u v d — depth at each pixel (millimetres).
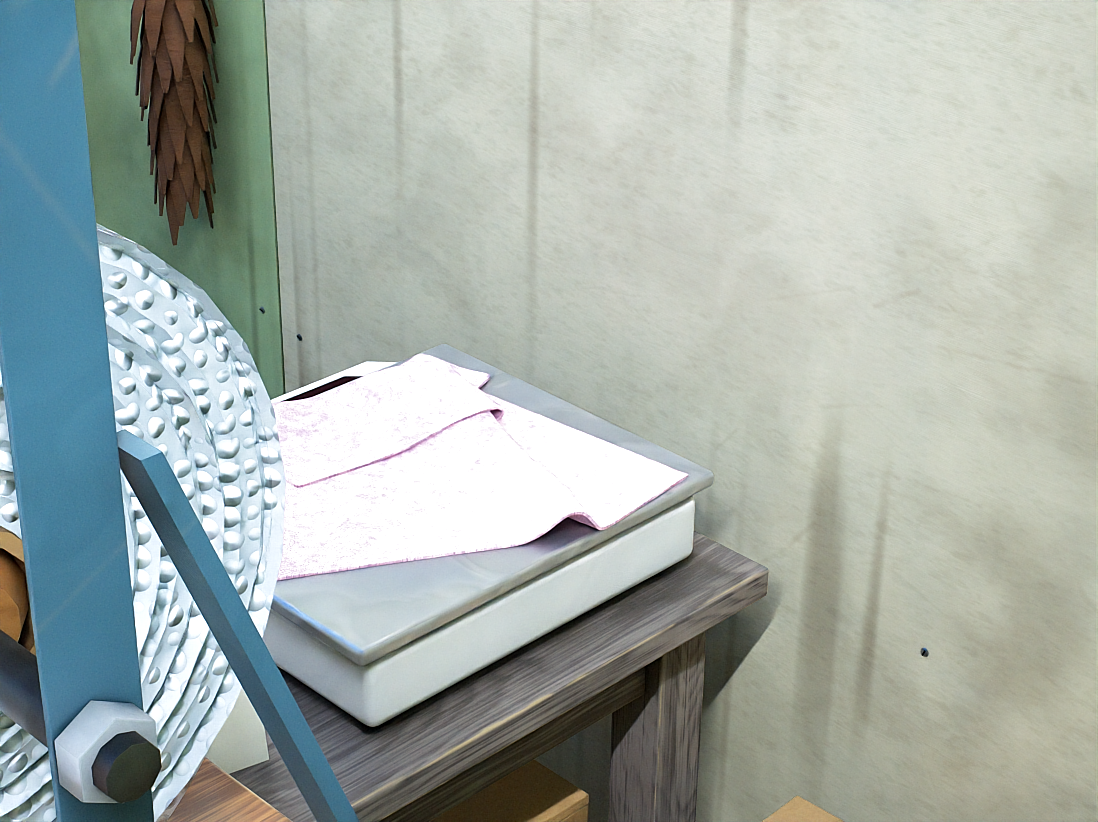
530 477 1407
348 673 1288
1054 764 1424
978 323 1347
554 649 1395
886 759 1541
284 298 1911
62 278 607
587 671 1374
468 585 1319
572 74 1542
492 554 1352
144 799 705
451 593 1311
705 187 1482
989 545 1402
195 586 690
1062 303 1295
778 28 1386
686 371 1558
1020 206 1294
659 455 1470
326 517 1386
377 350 1833
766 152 1430
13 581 741
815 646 1556
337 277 1840
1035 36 1246
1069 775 1418
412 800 1287
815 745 1591
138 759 664
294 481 1423
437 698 1345
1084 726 1394
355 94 1736
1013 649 1417
